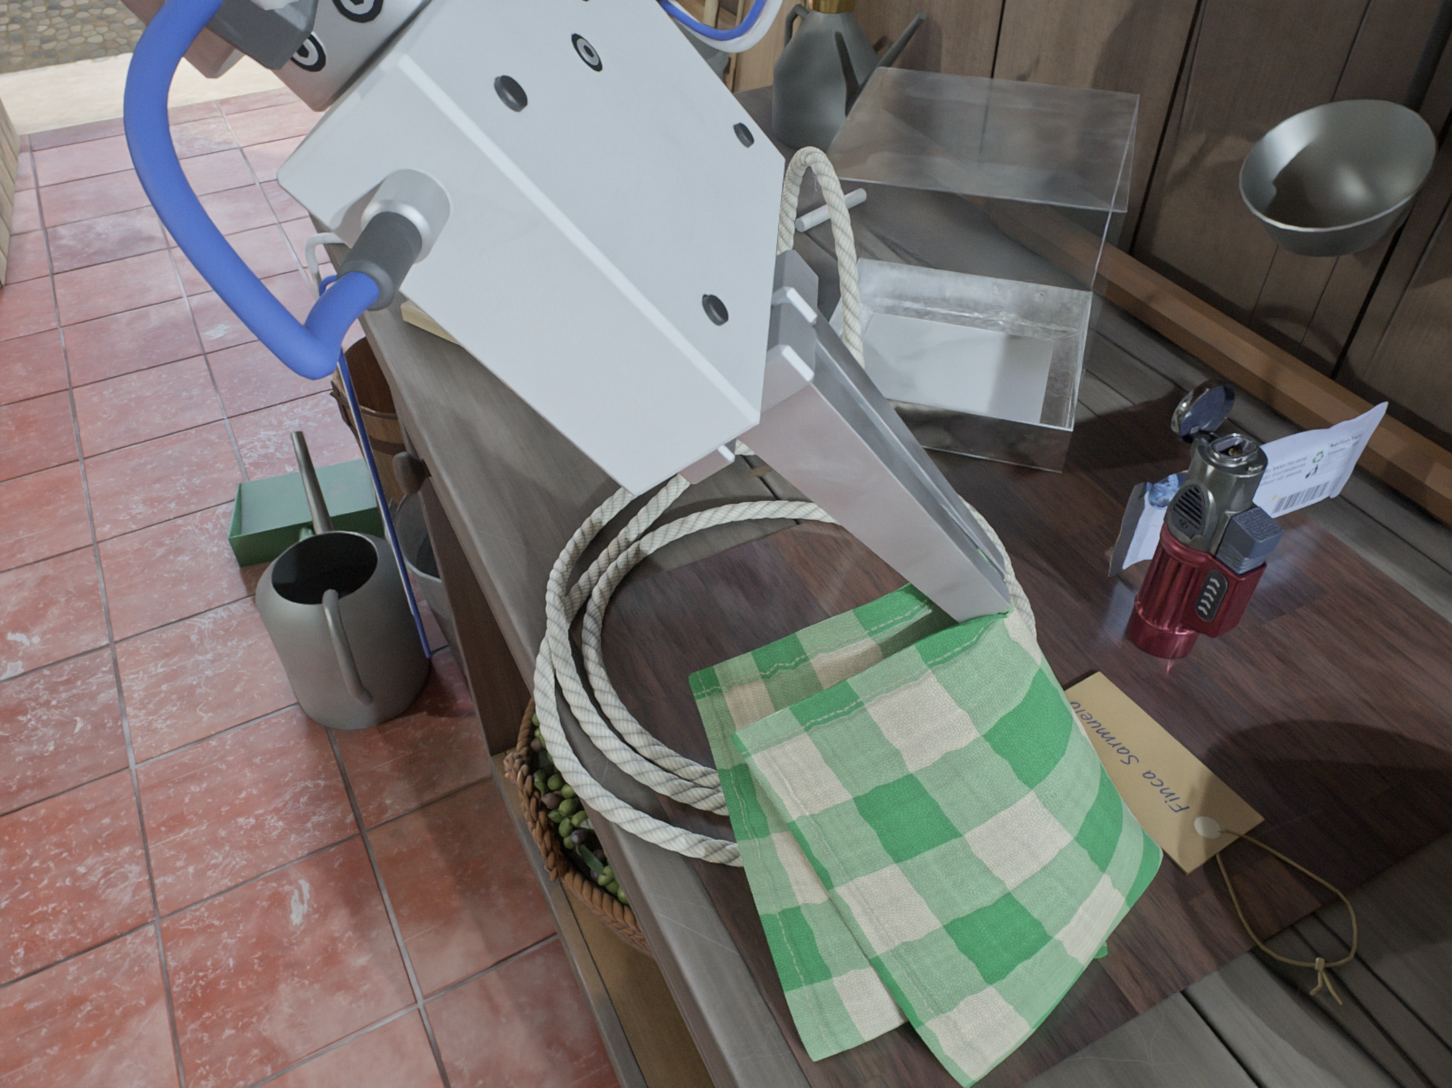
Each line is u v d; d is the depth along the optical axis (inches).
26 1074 46.06
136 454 76.98
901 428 10.81
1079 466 23.65
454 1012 47.88
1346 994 15.17
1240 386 25.40
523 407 25.42
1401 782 17.67
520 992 48.52
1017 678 12.05
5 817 55.28
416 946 50.13
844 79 34.06
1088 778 13.00
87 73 131.20
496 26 7.17
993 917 13.43
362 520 69.16
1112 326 27.85
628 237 7.35
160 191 5.32
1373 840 16.90
